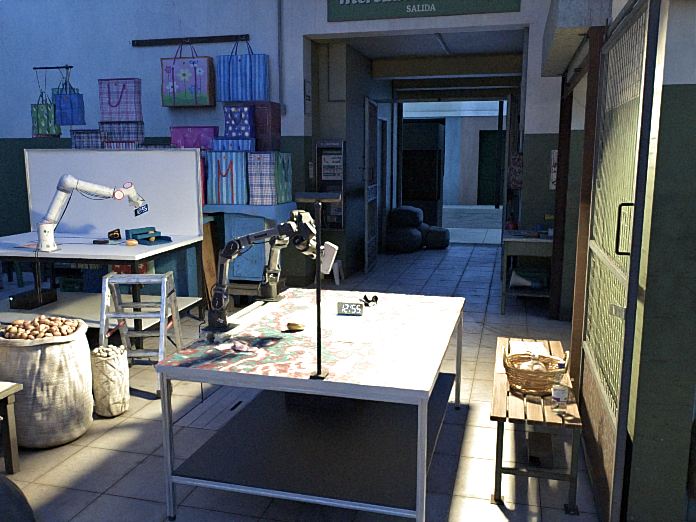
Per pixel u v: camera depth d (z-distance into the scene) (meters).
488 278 8.172
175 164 5.874
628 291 2.266
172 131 6.583
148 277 4.267
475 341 5.372
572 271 5.935
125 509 2.806
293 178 7.424
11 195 8.466
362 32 6.985
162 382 2.613
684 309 2.303
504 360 2.974
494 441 3.479
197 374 2.549
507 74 8.688
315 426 3.139
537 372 2.860
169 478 2.681
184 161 5.852
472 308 6.547
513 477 3.088
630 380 2.315
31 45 8.015
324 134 7.856
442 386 3.688
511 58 8.524
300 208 7.463
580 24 3.543
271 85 7.305
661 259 2.295
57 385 3.317
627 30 2.679
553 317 6.093
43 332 3.321
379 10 6.848
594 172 3.387
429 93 10.949
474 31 6.928
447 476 3.097
